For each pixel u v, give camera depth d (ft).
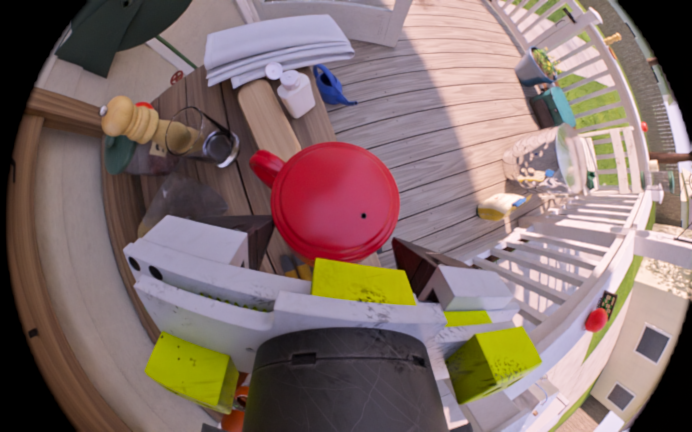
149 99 1.240
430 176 3.831
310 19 0.833
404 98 3.668
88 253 0.549
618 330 5.954
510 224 4.023
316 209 0.409
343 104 3.328
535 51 2.824
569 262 1.945
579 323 0.987
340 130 3.673
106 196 0.674
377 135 3.713
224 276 0.185
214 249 0.216
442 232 3.940
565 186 2.322
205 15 1.598
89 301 0.463
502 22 3.497
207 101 0.951
